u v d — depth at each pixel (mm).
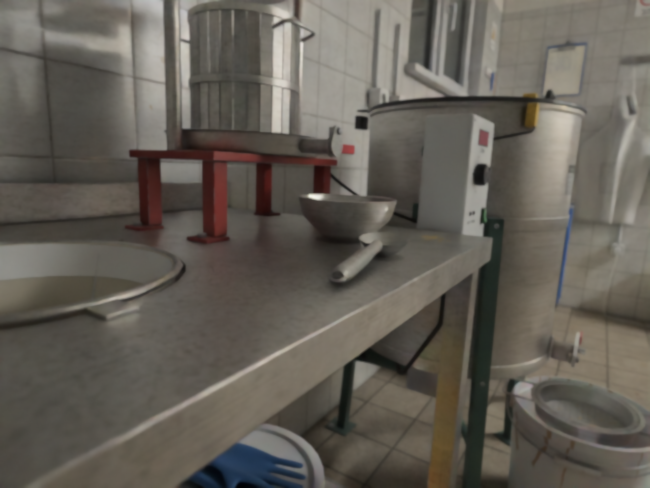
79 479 148
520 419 1077
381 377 1873
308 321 287
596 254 2846
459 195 732
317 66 1244
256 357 230
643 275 2722
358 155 1519
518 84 2967
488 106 881
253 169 1075
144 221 642
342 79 1366
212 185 552
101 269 500
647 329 2605
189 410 186
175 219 758
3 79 614
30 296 481
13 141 634
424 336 1006
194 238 555
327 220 557
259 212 858
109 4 725
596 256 2848
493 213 919
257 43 598
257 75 605
